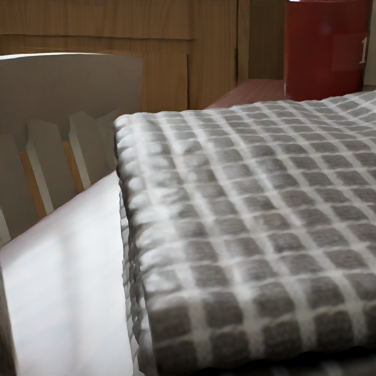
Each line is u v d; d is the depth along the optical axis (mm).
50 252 272
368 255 140
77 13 927
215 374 126
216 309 122
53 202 424
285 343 120
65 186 438
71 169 1050
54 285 244
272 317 121
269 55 963
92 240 283
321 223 154
